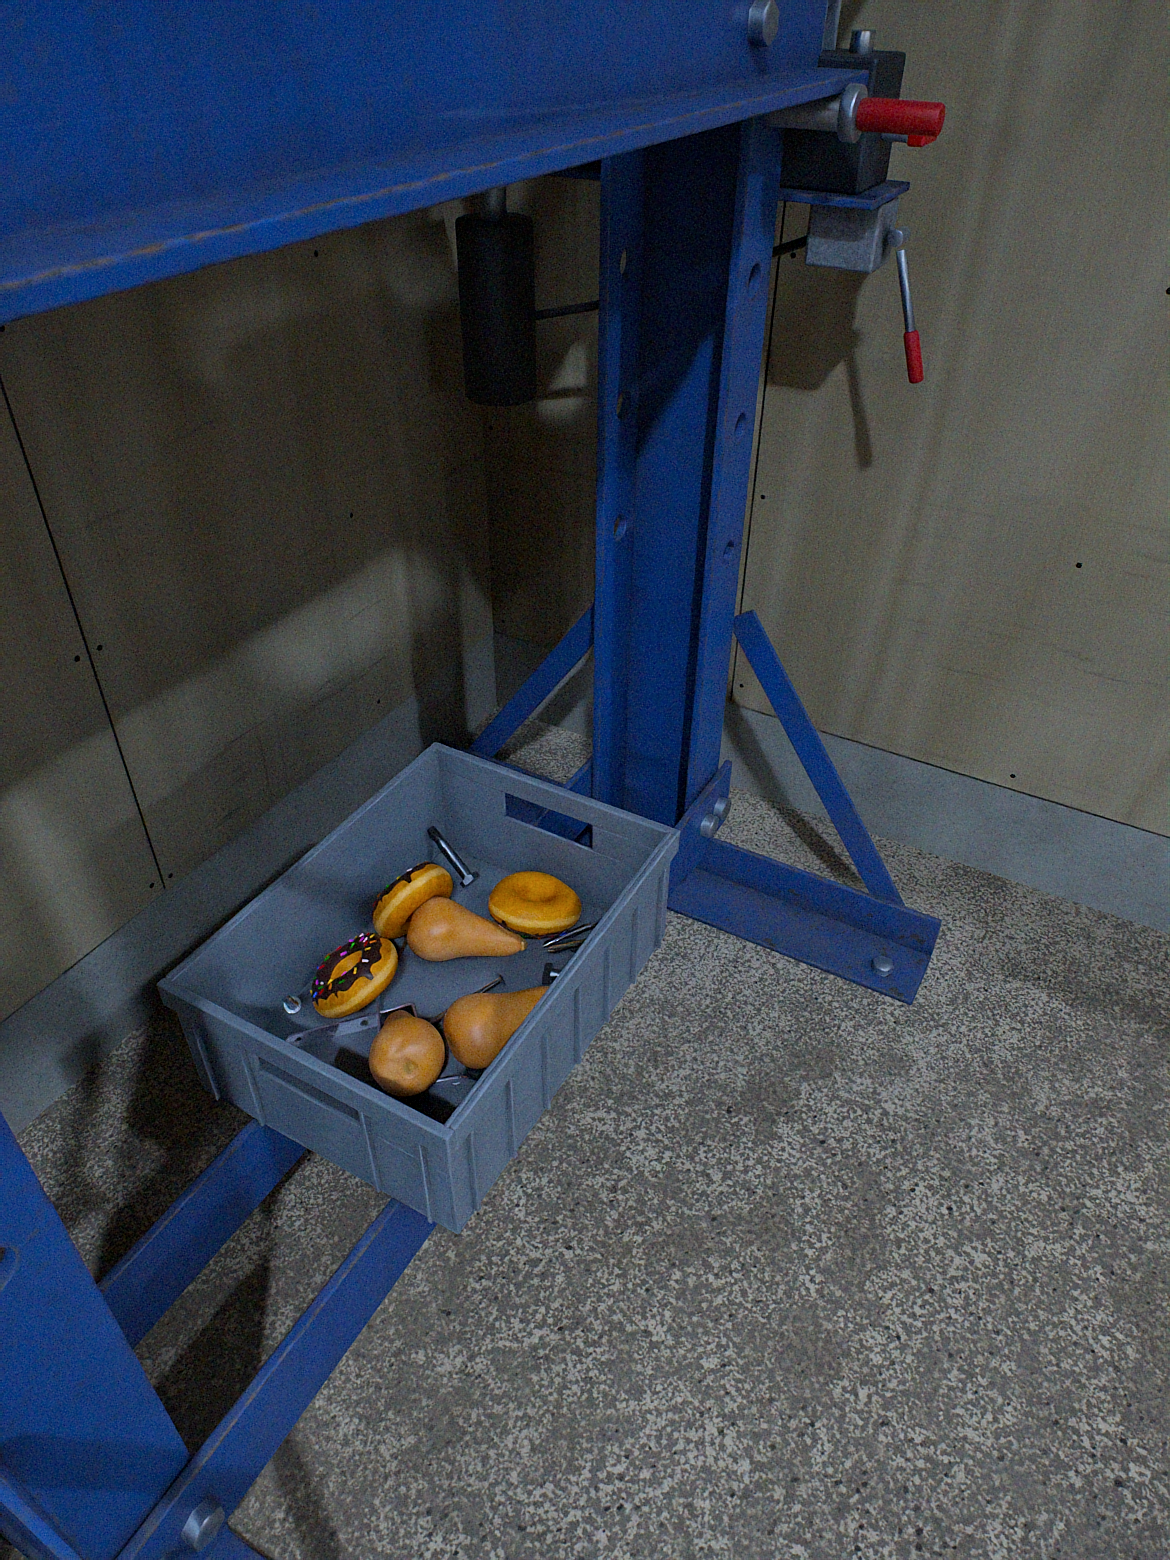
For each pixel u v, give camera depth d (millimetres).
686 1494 910
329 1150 920
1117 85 987
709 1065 1259
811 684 1503
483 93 559
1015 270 1108
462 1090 987
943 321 1168
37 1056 1169
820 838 1582
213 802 1290
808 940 1408
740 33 790
